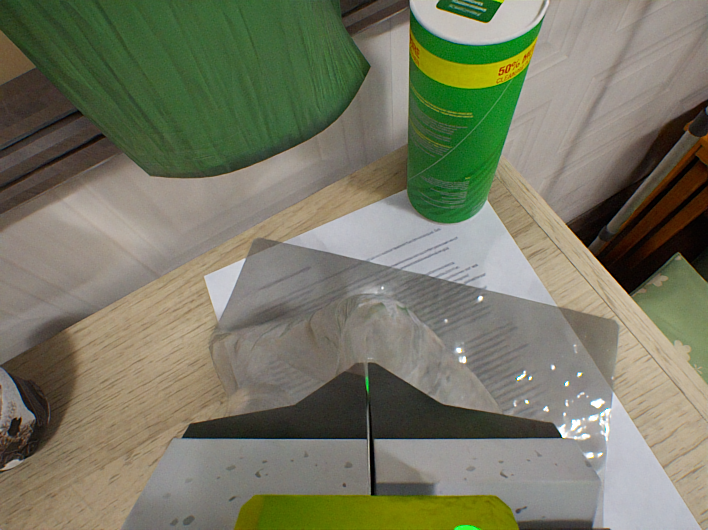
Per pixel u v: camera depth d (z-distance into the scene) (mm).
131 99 168
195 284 376
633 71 579
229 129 194
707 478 279
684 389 301
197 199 367
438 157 293
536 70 463
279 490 74
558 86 513
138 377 350
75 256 349
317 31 177
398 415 99
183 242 403
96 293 399
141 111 174
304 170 407
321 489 74
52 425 343
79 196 306
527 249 354
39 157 243
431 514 54
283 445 85
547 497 75
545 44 434
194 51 157
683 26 547
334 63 201
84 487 322
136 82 161
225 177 363
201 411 334
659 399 301
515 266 349
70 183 294
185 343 356
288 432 93
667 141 924
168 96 169
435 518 54
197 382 343
